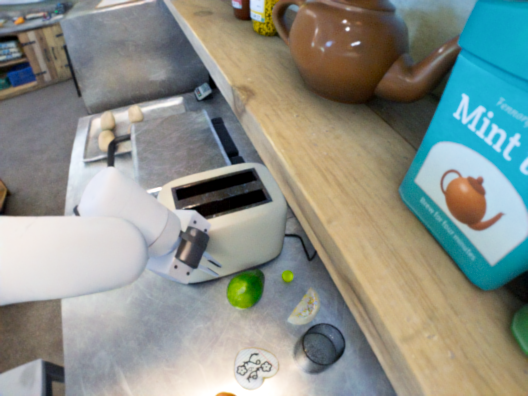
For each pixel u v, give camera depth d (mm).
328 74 226
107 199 316
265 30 380
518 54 82
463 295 131
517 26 80
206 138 767
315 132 225
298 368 511
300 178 189
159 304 593
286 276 628
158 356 514
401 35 201
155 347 527
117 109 1098
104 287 245
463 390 98
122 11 910
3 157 2277
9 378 454
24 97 3147
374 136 226
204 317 580
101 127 996
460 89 111
